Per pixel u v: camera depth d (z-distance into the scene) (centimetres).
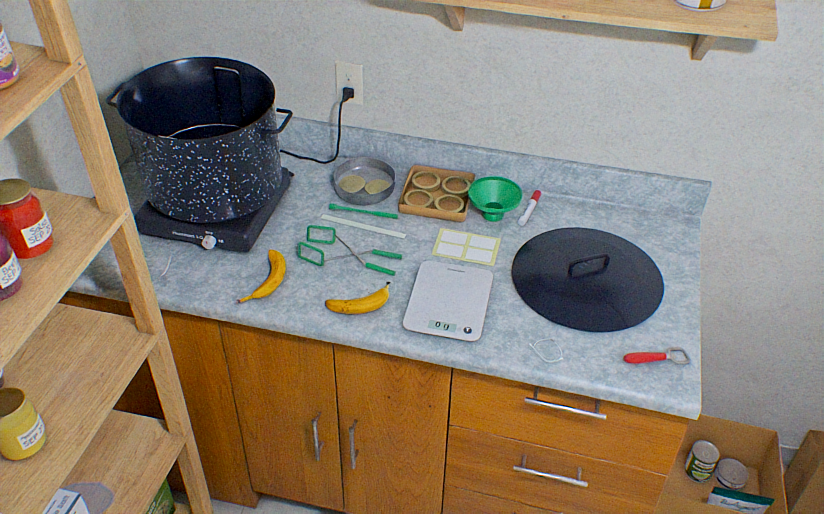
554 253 193.0
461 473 208.6
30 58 136.6
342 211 207.6
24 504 151.8
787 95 184.0
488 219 205.6
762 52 179.0
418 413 196.4
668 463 185.2
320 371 194.9
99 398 168.4
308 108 217.5
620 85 191.4
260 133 182.2
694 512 233.5
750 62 181.0
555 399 180.4
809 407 245.3
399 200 206.5
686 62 184.2
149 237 199.2
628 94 192.4
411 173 217.2
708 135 194.6
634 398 167.9
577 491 201.0
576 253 192.7
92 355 176.4
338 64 205.6
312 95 214.4
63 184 197.5
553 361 172.7
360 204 209.5
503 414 188.5
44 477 155.6
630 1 164.4
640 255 195.0
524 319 181.7
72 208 158.9
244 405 212.3
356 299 181.2
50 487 154.1
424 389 189.7
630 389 168.3
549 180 211.3
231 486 241.9
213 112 206.5
